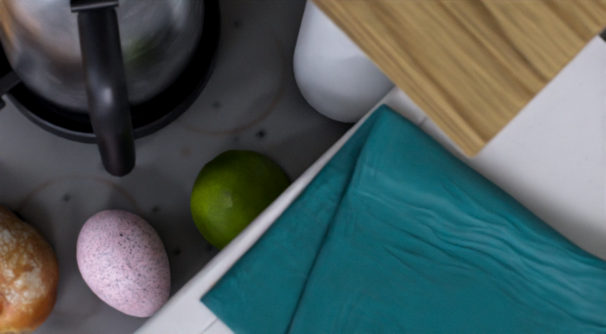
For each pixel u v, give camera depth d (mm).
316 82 894
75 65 818
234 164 866
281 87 950
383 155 656
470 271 657
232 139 937
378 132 657
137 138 928
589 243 669
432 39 434
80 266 865
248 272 648
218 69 950
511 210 649
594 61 694
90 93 737
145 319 899
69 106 885
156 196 922
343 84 865
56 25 768
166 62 862
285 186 878
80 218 913
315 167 667
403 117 664
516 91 432
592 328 650
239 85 948
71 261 905
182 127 936
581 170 678
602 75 693
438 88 430
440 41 434
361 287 650
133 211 918
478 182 655
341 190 662
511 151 677
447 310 651
